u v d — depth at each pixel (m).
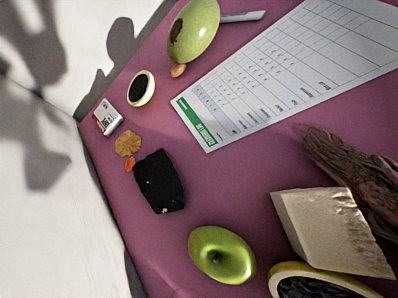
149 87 0.268
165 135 0.280
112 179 0.363
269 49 0.192
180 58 0.238
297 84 0.172
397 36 0.134
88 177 0.366
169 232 0.256
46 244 0.187
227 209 0.205
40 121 0.345
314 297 0.131
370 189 0.126
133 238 0.304
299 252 0.143
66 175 0.302
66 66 0.373
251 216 0.188
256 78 0.198
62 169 0.303
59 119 0.431
